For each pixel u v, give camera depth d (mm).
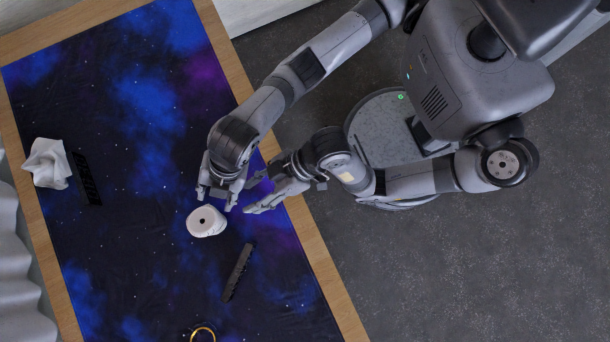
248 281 931
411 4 794
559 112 1761
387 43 1841
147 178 985
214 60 1050
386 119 1492
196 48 1058
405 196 863
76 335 909
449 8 694
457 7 695
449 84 712
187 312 917
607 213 1663
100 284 933
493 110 659
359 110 1501
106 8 1089
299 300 920
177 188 977
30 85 1043
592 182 1692
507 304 1592
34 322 869
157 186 981
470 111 696
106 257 946
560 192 1685
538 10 462
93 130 1014
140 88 1036
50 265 944
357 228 1664
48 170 943
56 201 976
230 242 950
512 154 674
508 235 1650
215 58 1051
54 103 1031
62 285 934
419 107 882
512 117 697
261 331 907
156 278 934
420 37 759
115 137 1009
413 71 840
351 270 1629
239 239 951
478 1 510
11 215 955
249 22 1784
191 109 1022
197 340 903
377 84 1799
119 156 998
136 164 993
